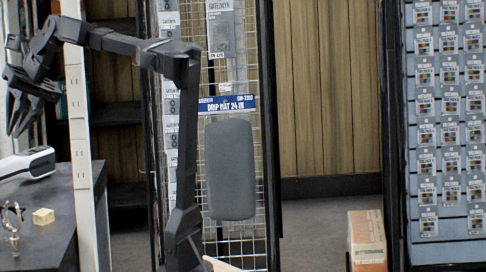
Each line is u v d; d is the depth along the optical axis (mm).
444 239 5399
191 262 2785
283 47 6710
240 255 5438
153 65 2683
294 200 6834
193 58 2707
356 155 6794
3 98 5656
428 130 5313
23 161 3424
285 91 6751
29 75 2888
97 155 6861
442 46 5249
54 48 2875
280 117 6777
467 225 5384
